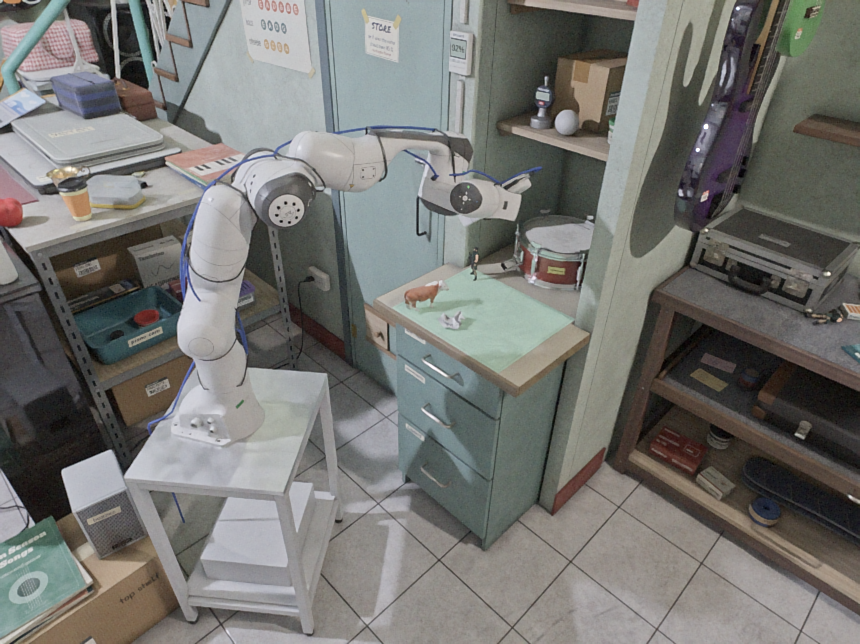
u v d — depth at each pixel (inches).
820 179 71.64
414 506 80.94
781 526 74.86
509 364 57.42
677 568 74.04
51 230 66.40
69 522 65.69
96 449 71.04
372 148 46.77
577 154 77.55
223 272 46.25
